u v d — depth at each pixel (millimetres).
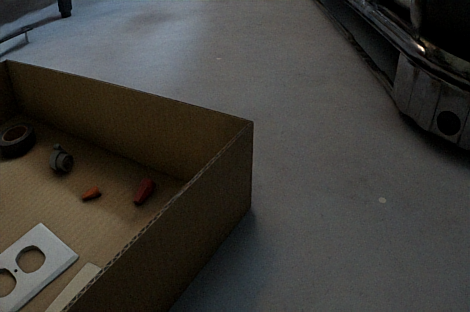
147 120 376
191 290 299
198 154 367
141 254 221
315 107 538
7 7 1332
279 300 293
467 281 296
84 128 445
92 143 455
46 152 440
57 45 786
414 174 421
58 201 371
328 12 916
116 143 426
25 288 276
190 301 291
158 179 403
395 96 522
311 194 393
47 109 470
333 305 288
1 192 378
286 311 284
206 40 759
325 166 430
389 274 310
